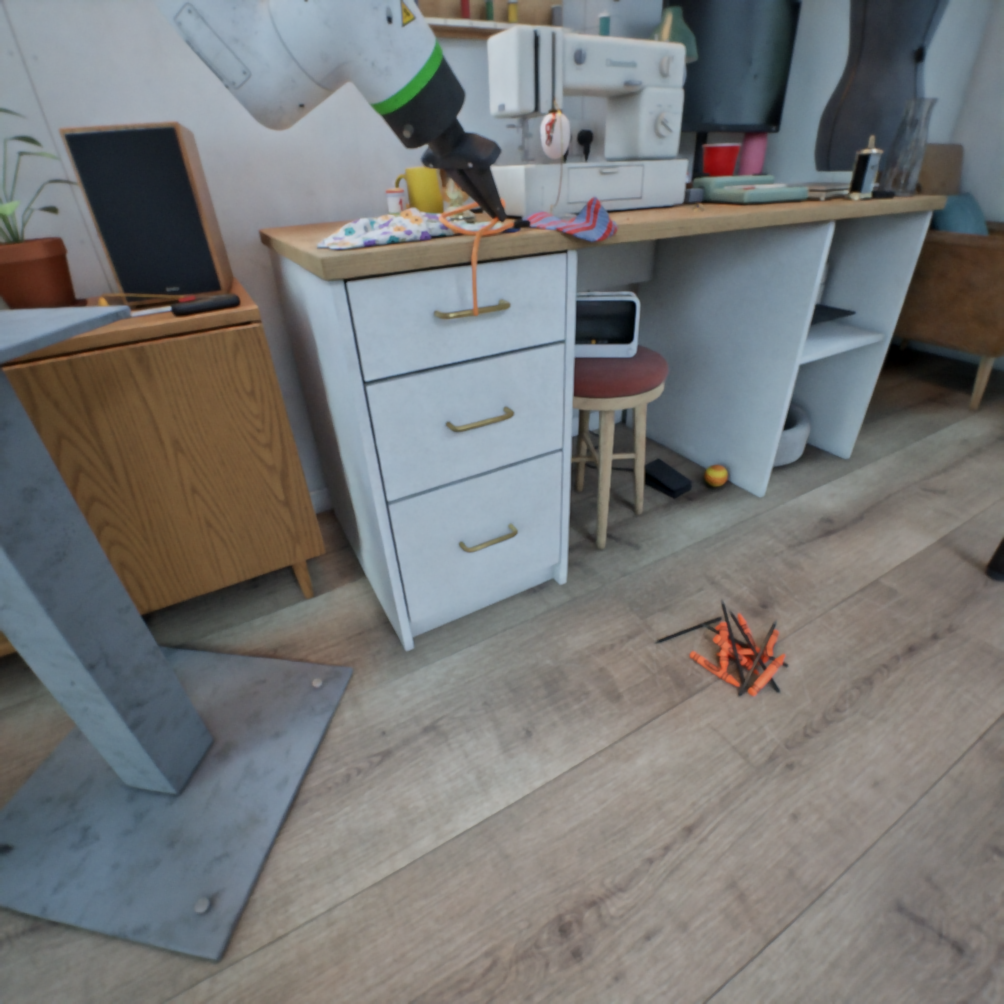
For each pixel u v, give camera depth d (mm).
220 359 840
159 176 809
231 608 1195
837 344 1371
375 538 975
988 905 649
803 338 1244
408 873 724
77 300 930
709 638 1061
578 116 1364
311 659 1060
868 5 1328
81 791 823
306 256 719
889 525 1351
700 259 1425
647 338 1696
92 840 758
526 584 1202
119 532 883
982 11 1919
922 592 1139
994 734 849
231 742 893
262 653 1078
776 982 602
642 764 844
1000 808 749
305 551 1080
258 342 857
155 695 763
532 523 1073
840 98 1449
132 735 726
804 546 1295
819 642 1038
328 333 792
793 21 1363
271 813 788
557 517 1102
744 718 905
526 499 1034
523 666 1024
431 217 801
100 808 799
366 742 899
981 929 628
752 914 662
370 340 740
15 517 555
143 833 766
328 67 545
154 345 786
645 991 603
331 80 563
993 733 850
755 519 1401
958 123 2144
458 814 790
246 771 847
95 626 660
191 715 840
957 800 764
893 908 656
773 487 1531
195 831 768
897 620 1075
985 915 640
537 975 621
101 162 774
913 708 901
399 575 968
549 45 854
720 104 1375
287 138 1086
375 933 664
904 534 1316
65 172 941
